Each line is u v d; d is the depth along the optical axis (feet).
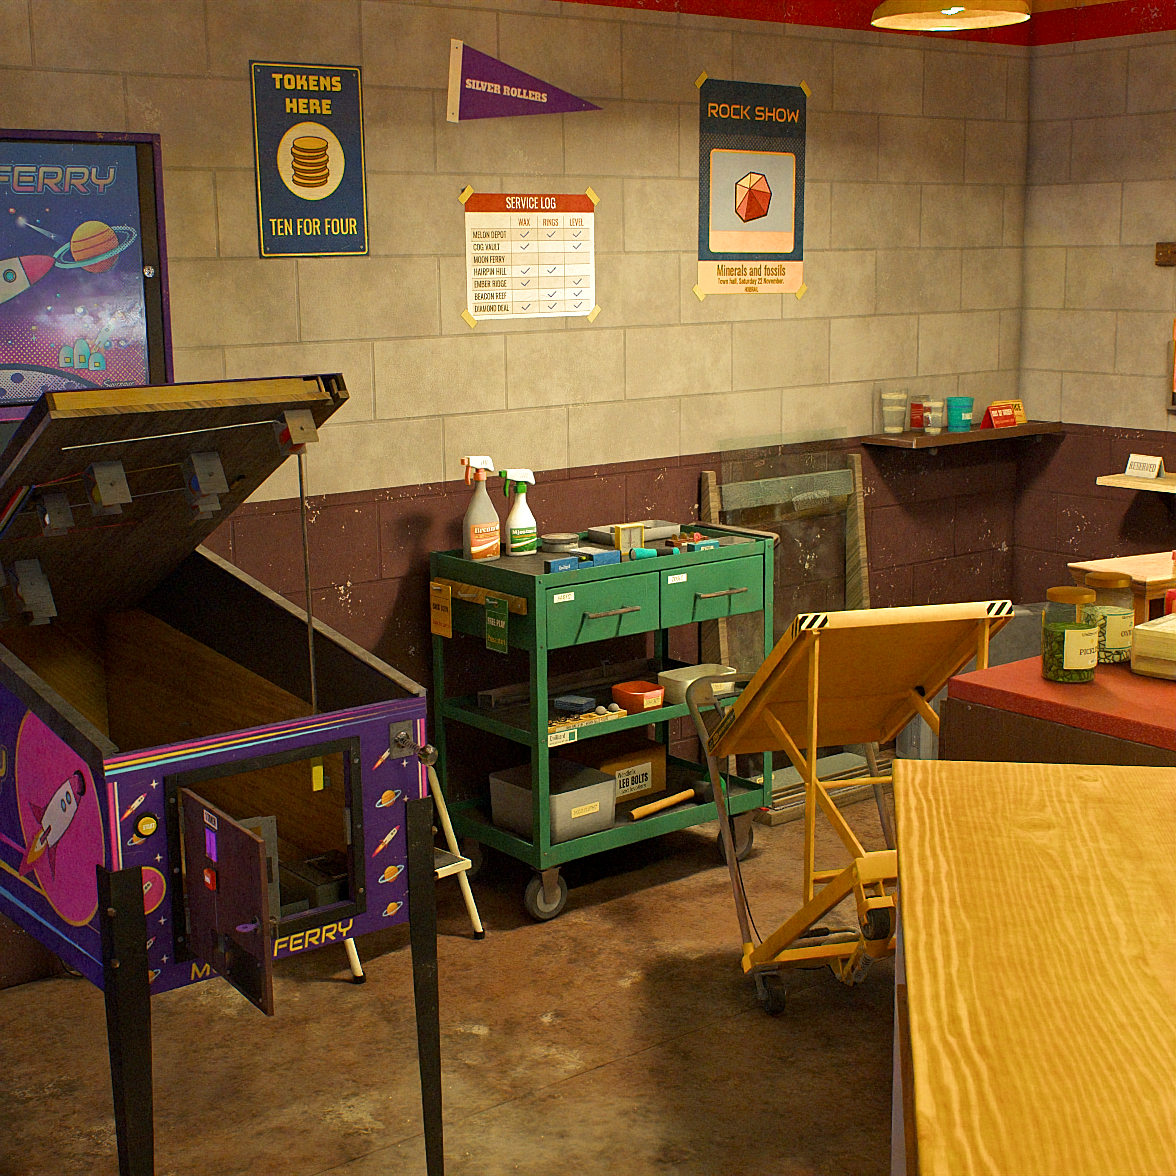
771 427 17.264
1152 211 17.984
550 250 15.287
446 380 14.806
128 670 12.522
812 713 11.495
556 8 14.977
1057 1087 5.123
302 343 13.907
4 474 9.205
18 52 12.208
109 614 12.662
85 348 11.691
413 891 9.673
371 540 14.563
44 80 12.348
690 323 16.417
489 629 13.891
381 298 14.300
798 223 17.101
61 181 11.433
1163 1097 5.055
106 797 8.472
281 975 13.293
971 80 18.378
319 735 9.172
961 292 18.747
